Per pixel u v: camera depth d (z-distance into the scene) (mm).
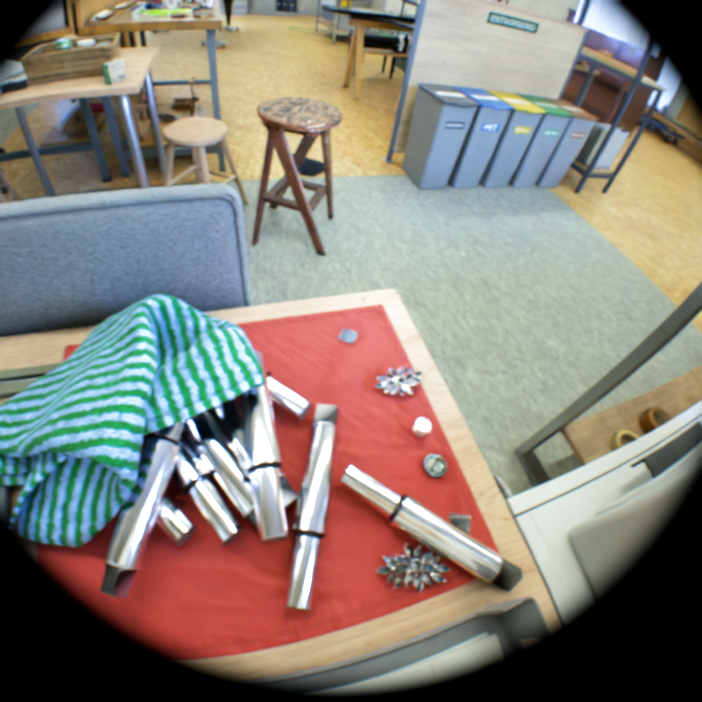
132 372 276
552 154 2399
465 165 2247
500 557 279
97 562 258
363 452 360
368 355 446
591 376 1379
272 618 252
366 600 268
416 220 2039
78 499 250
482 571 272
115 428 242
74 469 256
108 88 1066
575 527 318
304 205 1552
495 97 2116
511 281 1748
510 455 1117
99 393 265
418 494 336
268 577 273
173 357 352
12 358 379
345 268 1675
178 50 4485
